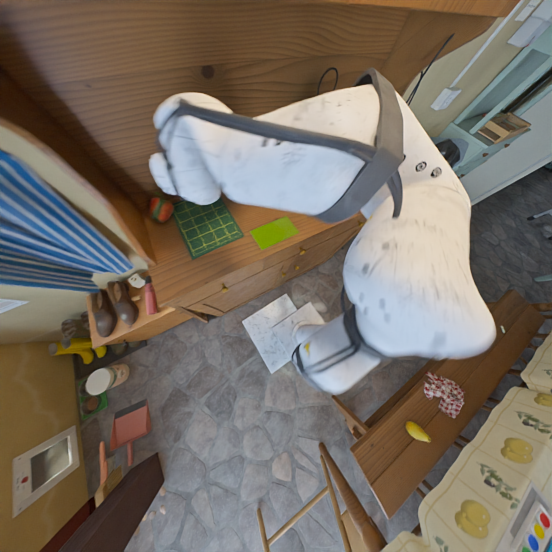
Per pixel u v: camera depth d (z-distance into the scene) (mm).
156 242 527
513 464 499
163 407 1045
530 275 1714
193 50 322
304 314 635
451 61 662
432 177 132
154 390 1077
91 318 795
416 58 464
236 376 1149
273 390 1132
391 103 92
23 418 774
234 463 964
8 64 240
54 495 749
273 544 842
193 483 914
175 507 870
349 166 89
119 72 301
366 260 105
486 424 624
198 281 487
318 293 1441
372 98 88
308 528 875
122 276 854
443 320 82
